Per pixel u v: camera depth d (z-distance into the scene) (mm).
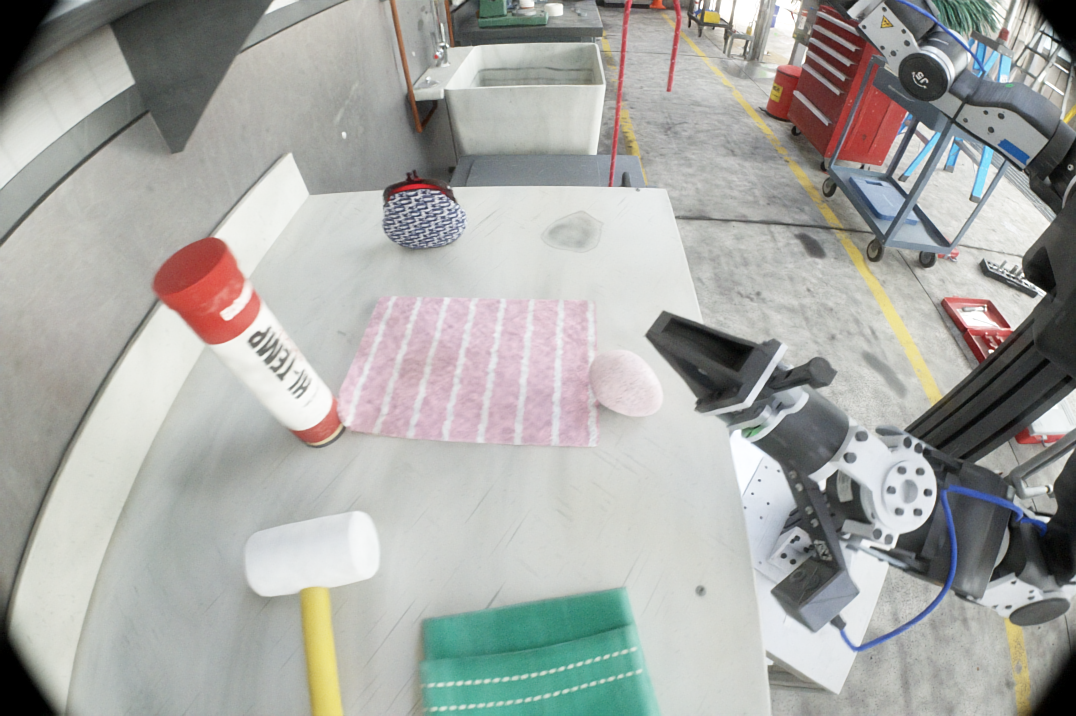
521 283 542
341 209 675
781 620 633
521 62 1518
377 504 368
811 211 2189
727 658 282
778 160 2568
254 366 295
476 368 454
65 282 301
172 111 371
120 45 296
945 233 2104
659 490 370
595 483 376
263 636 293
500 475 383
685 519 352
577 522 355
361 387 443
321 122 750
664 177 2402
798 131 2791
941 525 228
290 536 296
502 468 388
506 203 660
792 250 1967
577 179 1110
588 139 1259
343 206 681
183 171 443
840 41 1954
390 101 1058
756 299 1758
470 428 409
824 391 1457
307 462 394
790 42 5013
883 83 1601
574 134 1248
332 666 263
